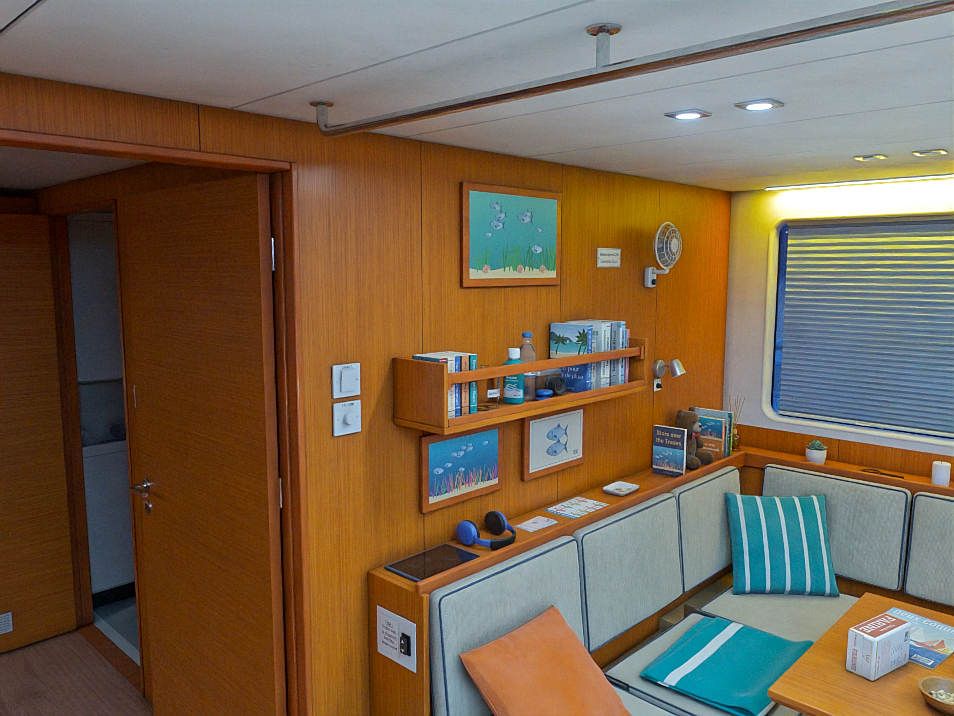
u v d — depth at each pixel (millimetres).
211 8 1011
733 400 3533
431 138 2031
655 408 3116
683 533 2795
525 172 2393
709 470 3043
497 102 1245
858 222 3114
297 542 1900
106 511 3702
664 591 2673
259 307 1853
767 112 1684
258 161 1709
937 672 1835
